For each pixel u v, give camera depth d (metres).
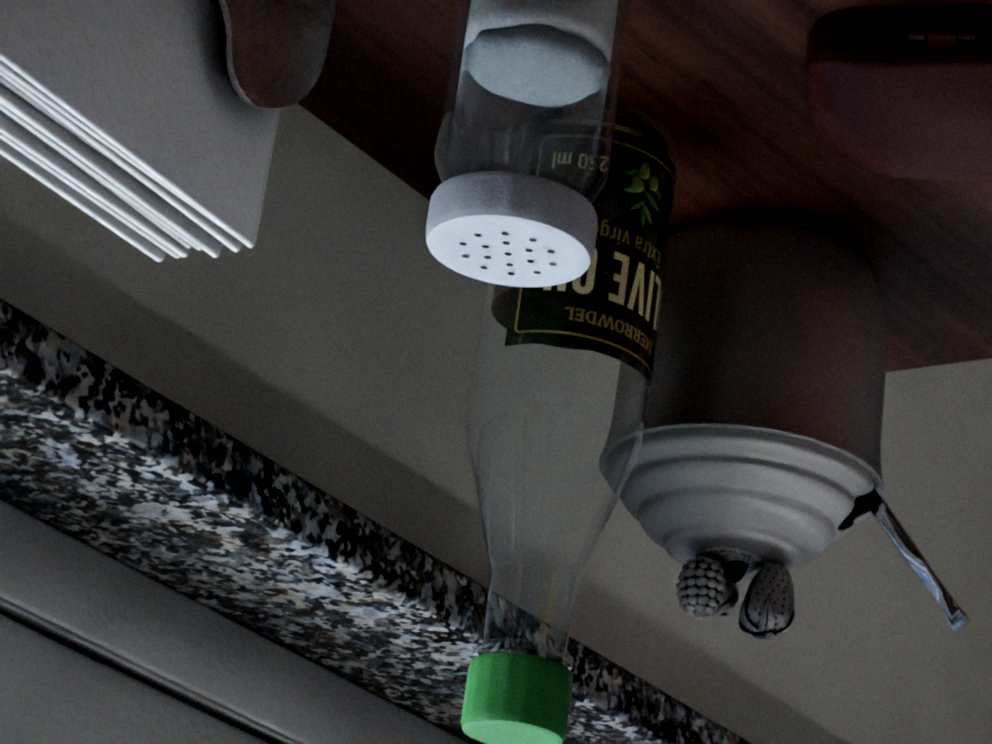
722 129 0.851
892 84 0.767
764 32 0.795
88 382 0.806
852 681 1.235
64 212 0.857
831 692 1.218
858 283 0.896
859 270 0.900
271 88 0.704
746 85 0.824
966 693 1.327
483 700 0.783
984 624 1.351
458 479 1.010
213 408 0.904
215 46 0.698
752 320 0.876
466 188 0.730
